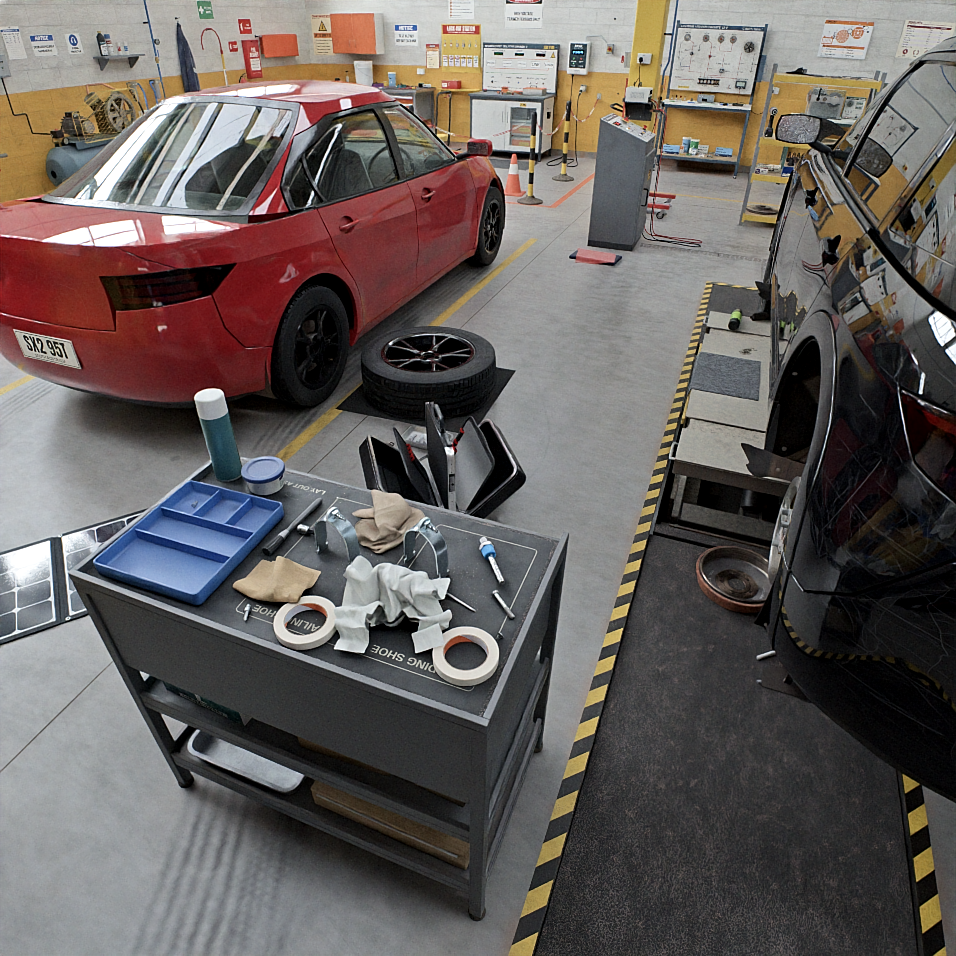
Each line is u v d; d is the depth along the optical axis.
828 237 1.961
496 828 1.512
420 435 3.156
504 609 1.198
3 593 2.280
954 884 1.522
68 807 1.661
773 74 5.861
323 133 3.246
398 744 1.136
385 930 1.449
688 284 5.119
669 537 2.645
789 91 8.498
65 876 1.520
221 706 1.427
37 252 2.497
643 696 2.004
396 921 1.465
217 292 2.660
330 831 1.501
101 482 2.853
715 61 8.517
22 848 1.569
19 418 3.306
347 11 9.970
